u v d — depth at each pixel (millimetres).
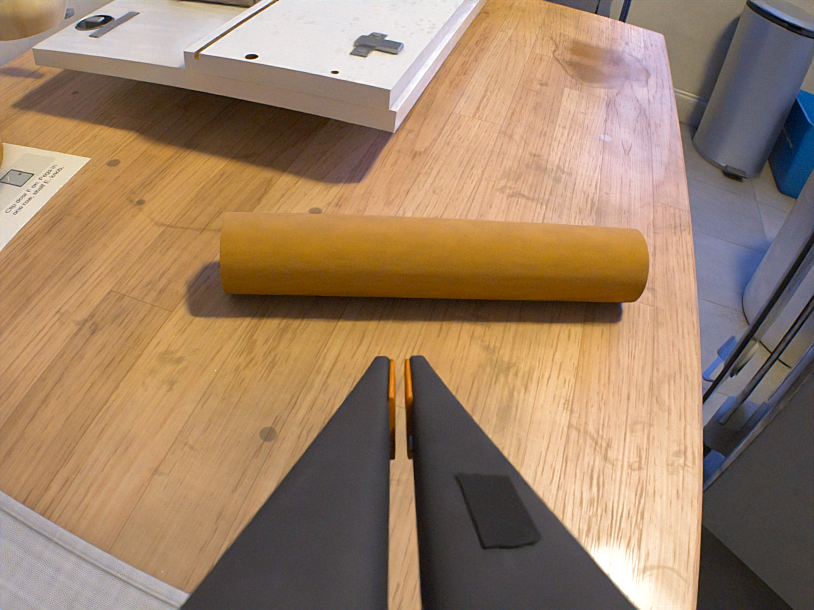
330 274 301
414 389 120
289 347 302
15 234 337
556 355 316
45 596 195
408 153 435
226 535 231
